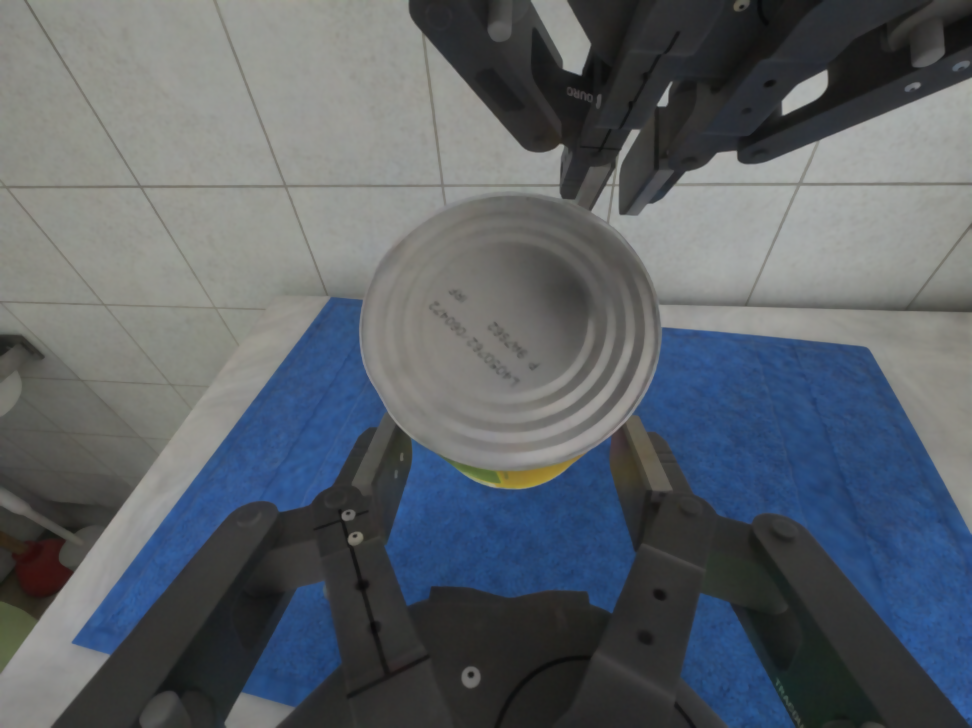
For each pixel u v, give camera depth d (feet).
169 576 0.917
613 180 1.275
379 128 1.242
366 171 1.334
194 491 1.053
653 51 0.286
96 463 2.925
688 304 1.548
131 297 1.812
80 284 1.790
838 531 0.912
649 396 1.184
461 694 0.233
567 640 0.257
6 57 1.215
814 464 1.020
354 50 1.116
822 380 1.193
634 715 0.199
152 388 2.251
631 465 0.412
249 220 1.497
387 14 1.057
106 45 1.168
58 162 1.420
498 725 0.219
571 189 0.545
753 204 1.281
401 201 1.390
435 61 1.114
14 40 1.182
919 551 0.877
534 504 0.987
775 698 0.729
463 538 0.941
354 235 1.494
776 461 1.031
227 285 1.711
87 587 0.922
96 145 1.366
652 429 1.110
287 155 1.325
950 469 1.009
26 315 1.959
